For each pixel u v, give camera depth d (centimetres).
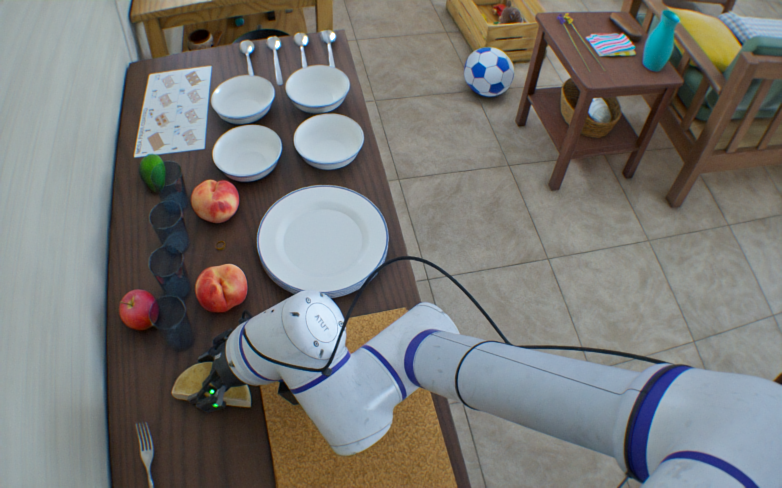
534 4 275.4
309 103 142.8
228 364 88.0
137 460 94.9
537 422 60.7
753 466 34.3
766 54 173.5
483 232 223.2
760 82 187.5
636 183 240.1
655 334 200.7
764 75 175.8
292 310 80.1
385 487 93.3
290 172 131.4
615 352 62.3
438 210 228.1
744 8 340.2
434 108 259.1
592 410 53.3
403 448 97.2
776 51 173.3
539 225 225.9
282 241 118.5
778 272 217.1
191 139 136.4
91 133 117.3
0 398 61.4
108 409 102.7
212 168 131.6
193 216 124.2
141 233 121.4
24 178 79.6
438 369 76.9
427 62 276.9
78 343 94.0
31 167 82.7
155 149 134.6
